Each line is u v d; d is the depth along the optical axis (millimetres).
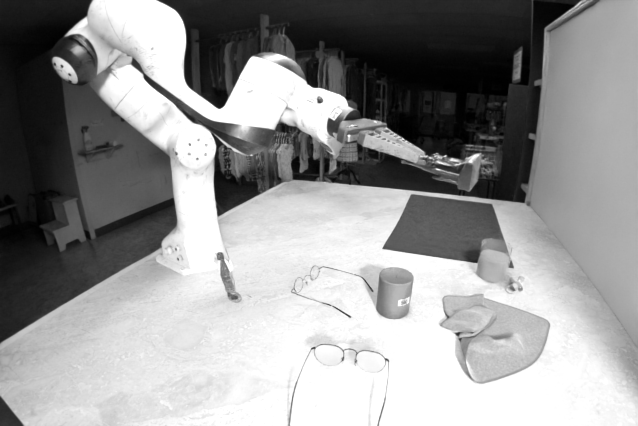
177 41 450
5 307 1714
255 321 614
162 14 418
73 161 2641
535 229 1063
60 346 483
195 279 759
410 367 494
